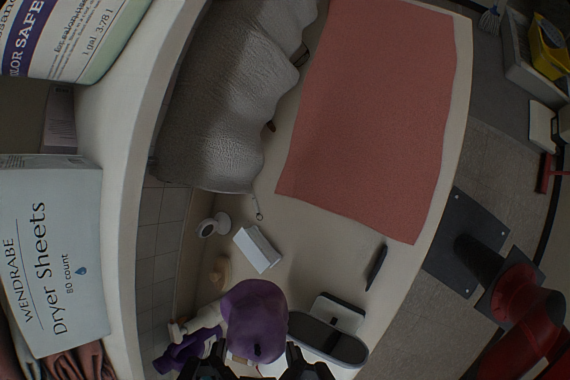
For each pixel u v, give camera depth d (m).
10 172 0.068
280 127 0.642
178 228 0.662
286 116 0.633
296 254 0.641
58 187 0.112
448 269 1.204
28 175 0.084
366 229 0.561
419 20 0.444
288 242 0.650
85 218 0.140
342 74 0.557
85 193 0.136
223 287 0.712
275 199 0.659
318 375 0.177
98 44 0.114
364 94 0.538
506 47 0.799
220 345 0.212
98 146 0.153
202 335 0.692
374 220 0.547
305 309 0.638
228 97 0.263
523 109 0.887
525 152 0.924
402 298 0.526
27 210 0.088
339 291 0.595
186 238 0.690
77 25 0.083
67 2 0.057
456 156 0.458
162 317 0.696
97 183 0.144
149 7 0.128
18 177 0.076
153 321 0.658
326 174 0.593
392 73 0.502
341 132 0.570
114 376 0.204
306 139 0.609
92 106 0.166
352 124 0.557
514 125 0.946
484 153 1.080
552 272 0.640
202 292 0.804
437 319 1.235
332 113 0.576
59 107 0.183
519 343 0.224
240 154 0.297
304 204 0.625
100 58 0.128
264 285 0.311
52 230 0.111
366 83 0.533
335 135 0.577
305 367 0.192
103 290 0.165
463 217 1.158
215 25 0.195
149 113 0.131
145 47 0.123
